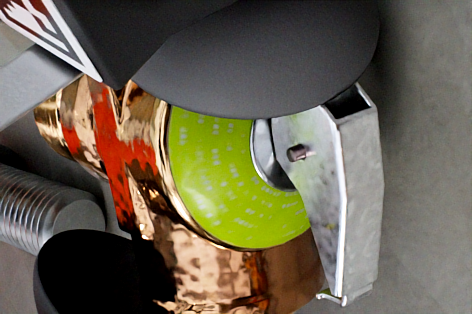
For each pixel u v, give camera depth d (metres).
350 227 0.123
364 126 0.120
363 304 0.161
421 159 0.140
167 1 0.097
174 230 0.143
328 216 0.124
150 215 0.145
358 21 0.120
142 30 0.097
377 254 0.129
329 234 0.125
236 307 0.145
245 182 0.130
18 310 0.305
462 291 0.141
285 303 0.147
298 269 0.149
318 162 0.122
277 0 0.114
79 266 0.174
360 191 0.121
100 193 0.231
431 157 0.138
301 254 0.150
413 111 0.139
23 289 0.296
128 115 0.139
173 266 0.146
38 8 0.094
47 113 0.178
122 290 0.179
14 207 0.229
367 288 0.131
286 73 0.114
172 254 0.145
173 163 0.129
